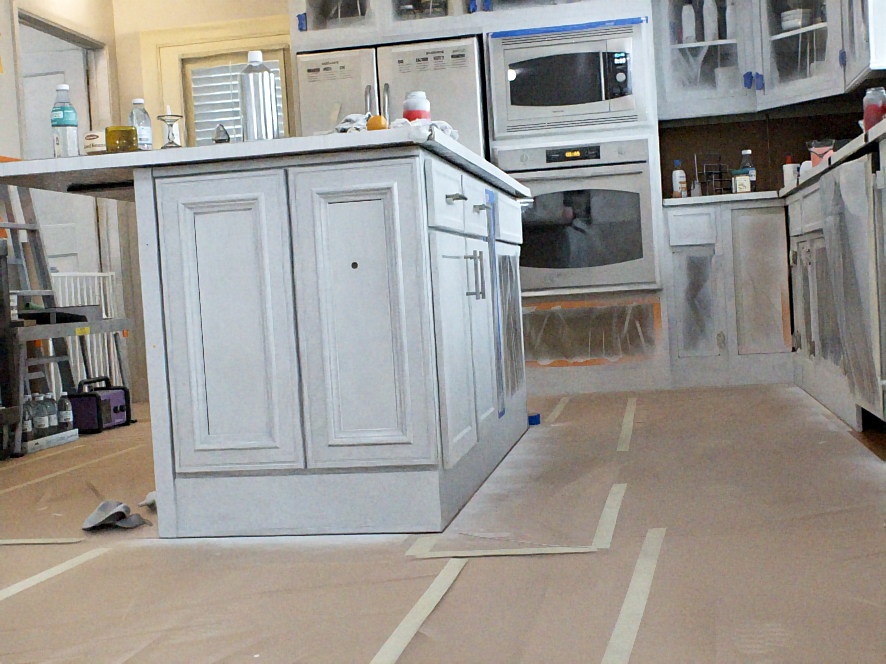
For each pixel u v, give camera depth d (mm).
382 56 5577
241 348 2664
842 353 3798
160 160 2625
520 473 3332
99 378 5246
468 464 3016
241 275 2656
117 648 1861
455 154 2807
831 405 4311
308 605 2049
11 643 1926
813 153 4810
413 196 2566
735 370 5483
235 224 2652
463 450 2804
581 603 1961
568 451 3701
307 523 2654
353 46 5704
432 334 2612
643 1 5437
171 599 2149
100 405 5061
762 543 2303
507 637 1798
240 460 2666
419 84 5550
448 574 2205
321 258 2606
